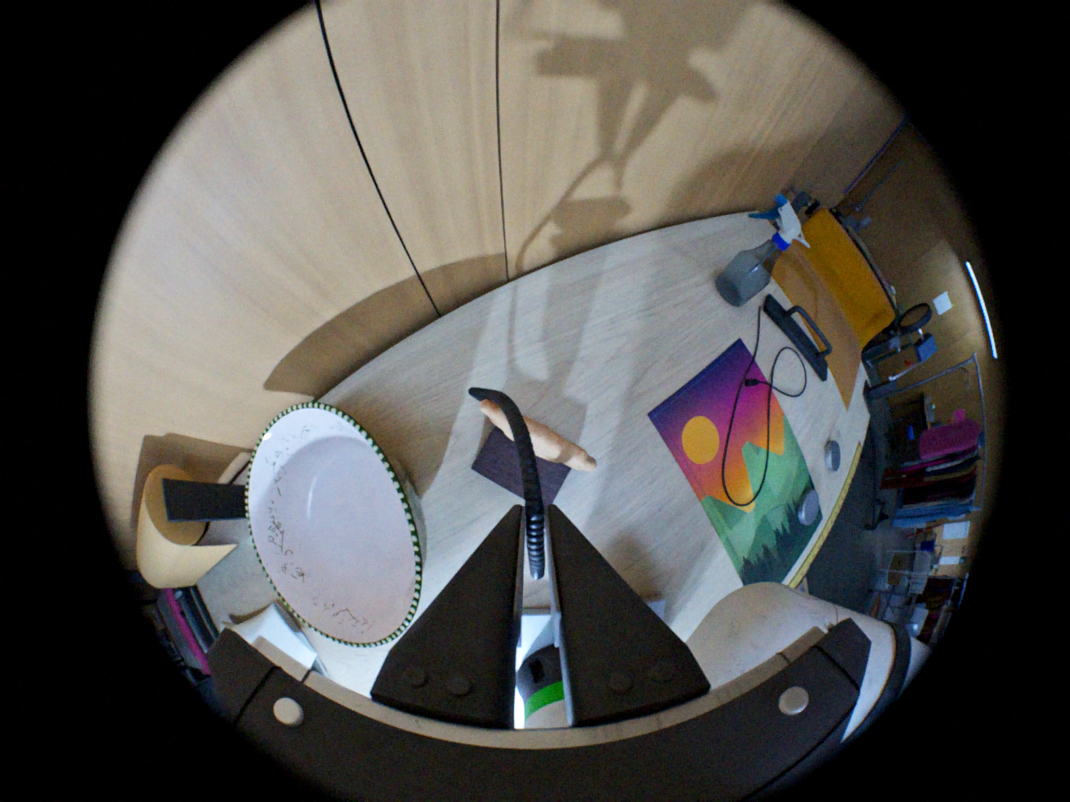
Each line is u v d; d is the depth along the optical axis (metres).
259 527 0.149
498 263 0.338
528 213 0.279
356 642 0.128
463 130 0.139
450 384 0.328
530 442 0.110
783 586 0.102
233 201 0.052
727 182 0.378
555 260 0.404
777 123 0.189
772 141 0.248
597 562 0.064
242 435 0.219
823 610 0.062
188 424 0.111
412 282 0.274
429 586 0.257
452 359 0.337
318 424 0.207
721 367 0.367
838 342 0.443
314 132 0.064
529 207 0.270
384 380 0.322
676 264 0.420
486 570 0.060
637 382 0.349
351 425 0.184
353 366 0.324
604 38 0.072
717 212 0.500
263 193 0.070
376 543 0.237
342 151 0.094
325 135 0.073
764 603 0.095
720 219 0.497
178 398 0.085
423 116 0.108
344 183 0.120
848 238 0.393
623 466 0.318
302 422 0.196
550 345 0.353
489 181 0.207
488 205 0.237
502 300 0.366
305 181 0.093
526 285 0.376
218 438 0.174
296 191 0.093
